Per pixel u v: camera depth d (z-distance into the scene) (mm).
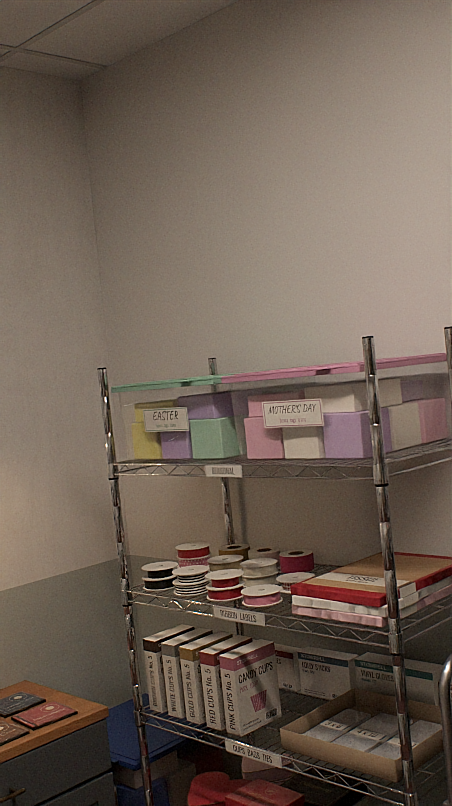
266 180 2560
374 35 2260
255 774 2550
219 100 2656
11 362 2865
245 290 2659
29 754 2345
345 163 2363
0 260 2853
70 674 2969
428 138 2183
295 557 2428
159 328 2944
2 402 2835
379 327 2339
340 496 2485
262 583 2314
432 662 2325
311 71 2410
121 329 3082
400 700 1824
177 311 2875
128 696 3138
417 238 2233
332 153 2389
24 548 2867
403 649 1821
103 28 2667
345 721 2206
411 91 2203
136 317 3020
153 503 3054
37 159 2970
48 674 2908
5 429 2838
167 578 2395
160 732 2755
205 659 2270
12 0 2404
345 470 2464
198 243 2778
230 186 2660
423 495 2295
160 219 2889
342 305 2416
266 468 2671
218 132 2672
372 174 2307
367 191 2323
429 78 2164
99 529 3083
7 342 2858
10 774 2302
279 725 2738
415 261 2244
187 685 2330
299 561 2428
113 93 2990
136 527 3132
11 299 2876
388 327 2320
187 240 2811
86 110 3099
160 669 2418
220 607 2170
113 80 2984
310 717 2190
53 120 3023
